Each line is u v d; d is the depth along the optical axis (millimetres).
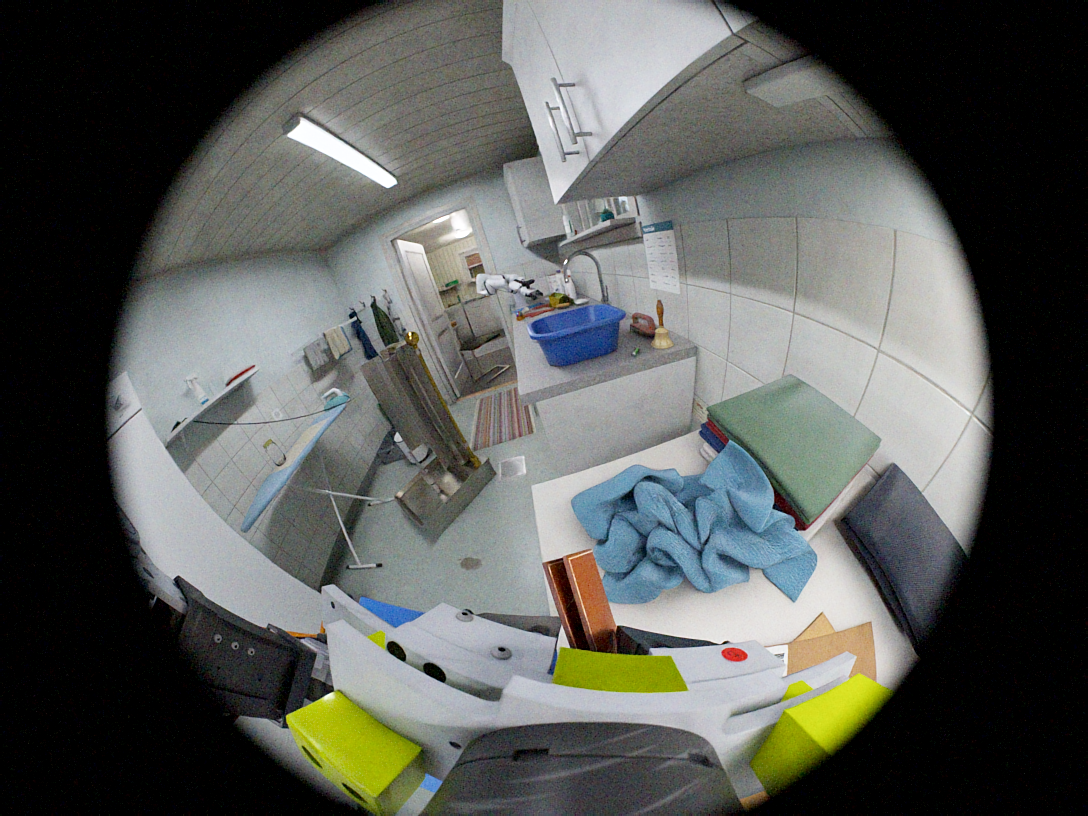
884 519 109
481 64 380
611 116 202
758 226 323
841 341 240
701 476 324
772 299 378
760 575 204
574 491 416
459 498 1512
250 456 826
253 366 845
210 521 285
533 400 749
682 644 59
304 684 54
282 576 514
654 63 80
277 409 1127
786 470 224
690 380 804
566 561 107
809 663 81
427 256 4812
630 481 332
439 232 3396
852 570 129
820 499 174
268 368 1074
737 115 117
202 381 511
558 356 799
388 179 1076
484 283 1855
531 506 1466
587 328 725
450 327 3325
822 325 274
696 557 236
